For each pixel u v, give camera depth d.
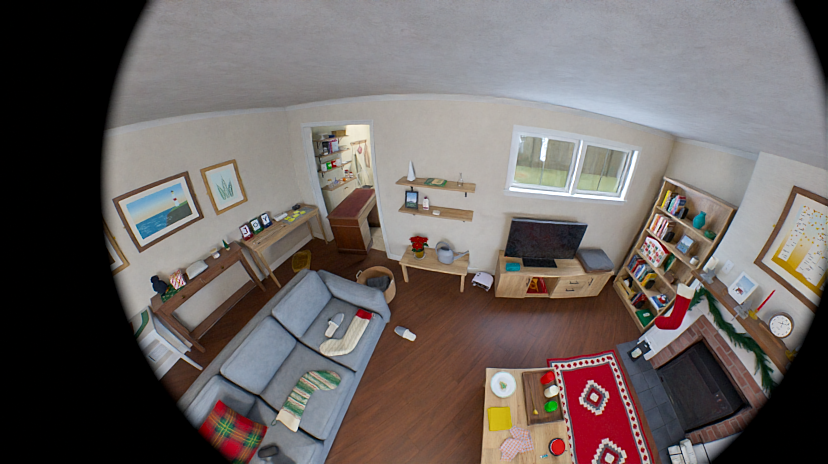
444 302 1.972
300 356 0.750
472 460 0.478
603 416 0.638
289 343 0.753
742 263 0.477
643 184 1.782
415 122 1.827
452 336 1.555
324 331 1.022
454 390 1.026
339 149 3.157
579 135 1.684
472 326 1.688
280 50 0.322
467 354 1.373
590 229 2.074
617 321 1.556
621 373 0.958
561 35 0.331
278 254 1.877
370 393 0.868
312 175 2.242
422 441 0.588
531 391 0.802
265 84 0.603
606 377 0.971
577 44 0.354
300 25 0.242
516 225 1.891
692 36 0.143
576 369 1.130
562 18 0.262
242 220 1.343
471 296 2.092
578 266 1.951
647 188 1.792
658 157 1.637
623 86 0.562
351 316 1.242
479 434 0.674
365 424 0.613
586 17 0.235
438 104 1.742
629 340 1.276
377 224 3.247
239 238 1.275
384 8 0.261
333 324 1.094
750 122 0.250
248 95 0.714
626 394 0.747
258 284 1.325
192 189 0.707
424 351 1.360
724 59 0.133
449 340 1.508
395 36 0.401
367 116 1.844
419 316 1.743
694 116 0.544
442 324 1.683
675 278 1.161
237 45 0.200
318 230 2.626
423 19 0.321
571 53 0.417
